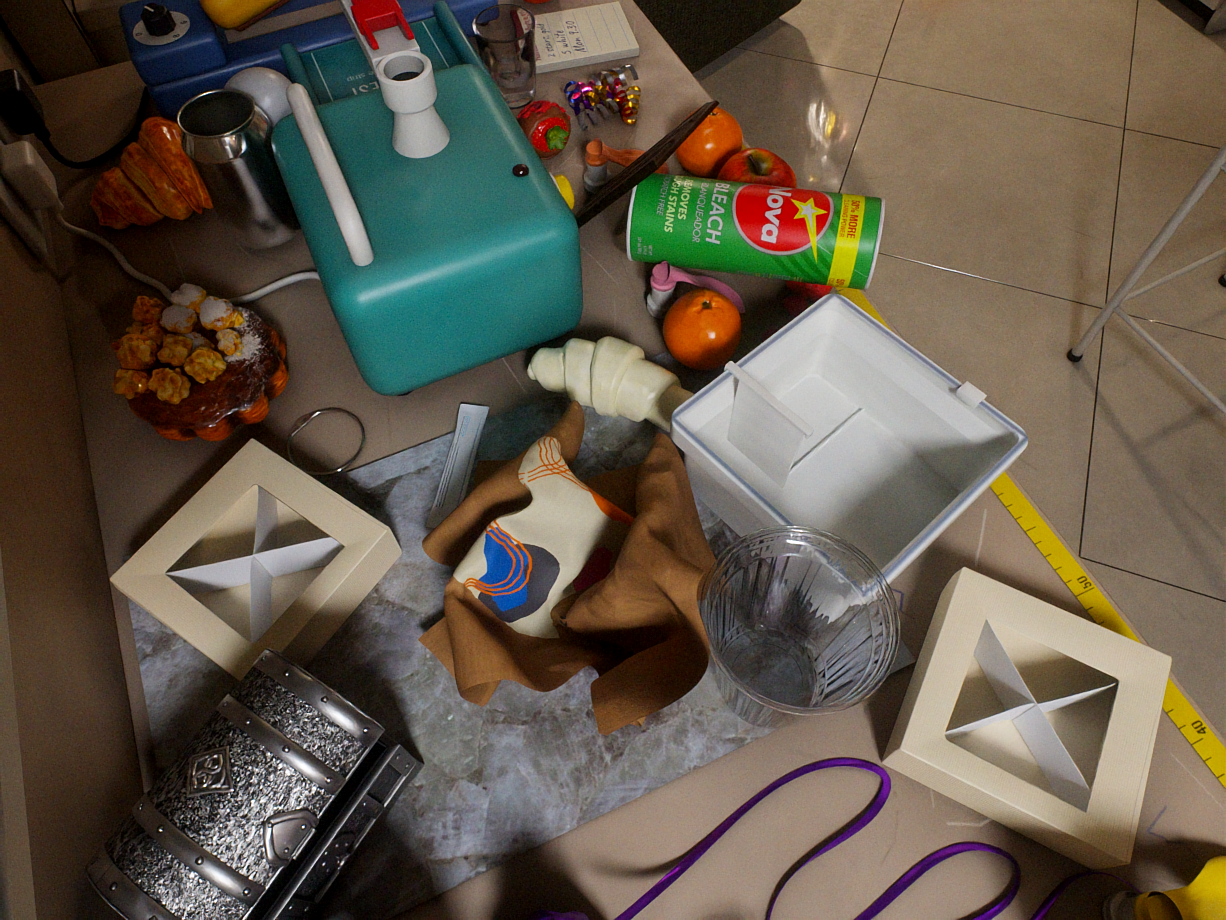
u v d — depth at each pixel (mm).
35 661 437
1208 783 490
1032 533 571
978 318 1804
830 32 2308
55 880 382
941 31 2302
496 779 496
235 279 699
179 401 589
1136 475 1608
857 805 488
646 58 835
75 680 470
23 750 397
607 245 711
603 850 479
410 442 617
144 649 539
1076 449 1639
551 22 852
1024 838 478
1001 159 2047
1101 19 2315
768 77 2218
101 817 441
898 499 582
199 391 595
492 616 500
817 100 2168
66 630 482
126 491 601
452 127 597
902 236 1927
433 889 468
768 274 635
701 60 2136
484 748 505
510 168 574
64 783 420
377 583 559
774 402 531
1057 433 1657
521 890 469
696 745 504
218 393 594
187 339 601
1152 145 2061
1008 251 1898
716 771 499
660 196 622
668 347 628
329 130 597
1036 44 2266
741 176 667
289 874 453
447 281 543
